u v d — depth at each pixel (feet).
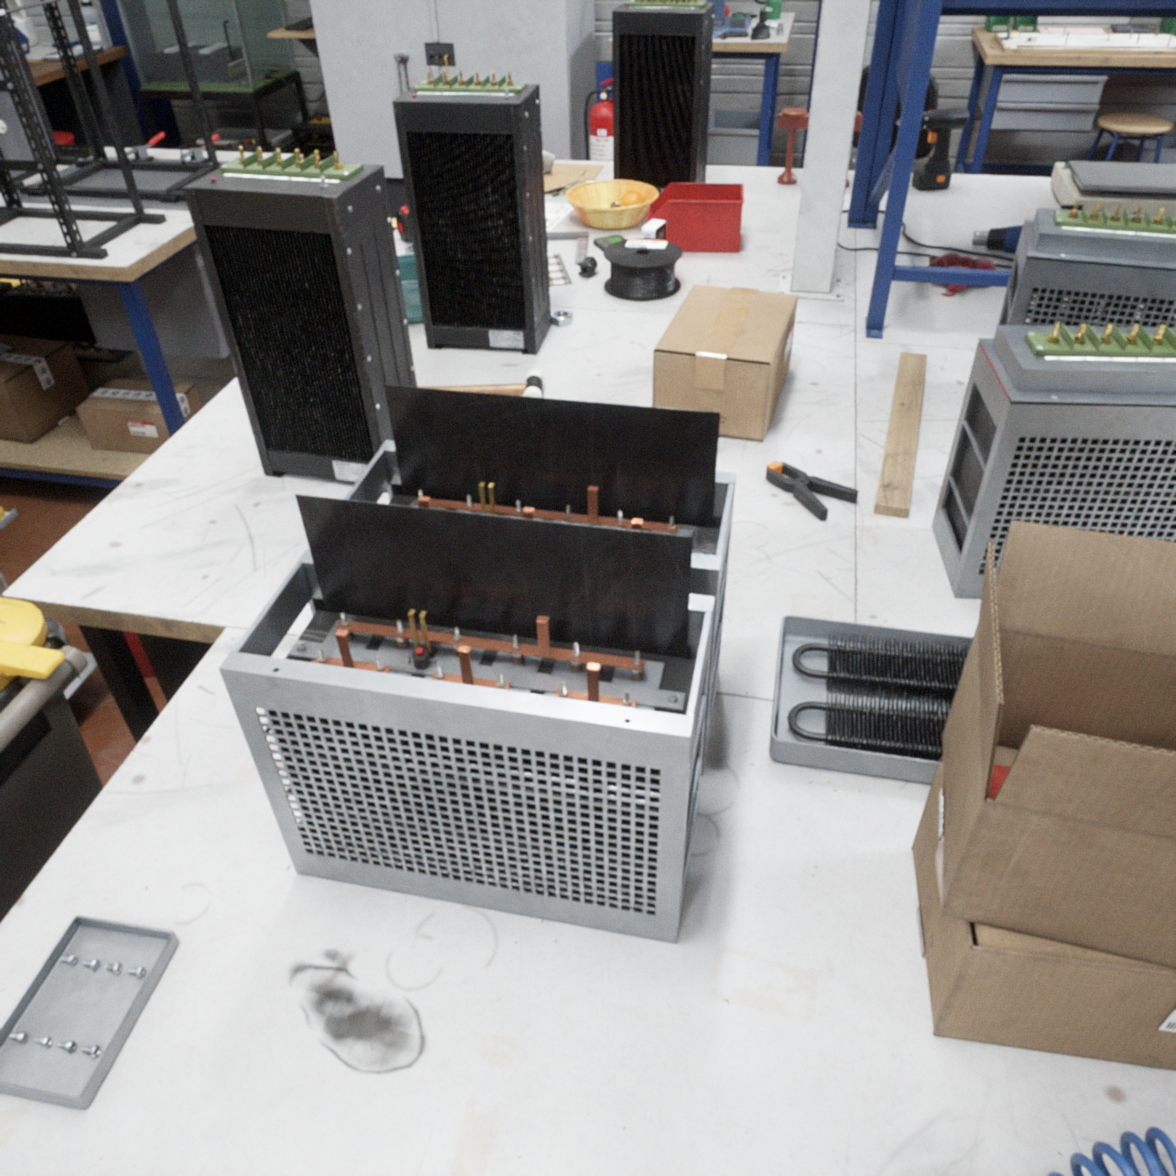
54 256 7.973
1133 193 7.856
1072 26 15.822
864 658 3.908
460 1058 2.742
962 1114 2.591
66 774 4.056
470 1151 2.550
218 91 17.300
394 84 15.498
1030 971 2.468
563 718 2.436
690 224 7.551
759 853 3.254
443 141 5.558
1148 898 2.252
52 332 11.510
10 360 9.915
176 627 4.334
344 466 5.025
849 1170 2.492
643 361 6.191
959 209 8.343
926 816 3.058
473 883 3.030
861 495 4.926
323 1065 2.736
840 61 5.988
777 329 5.372
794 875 3.184
